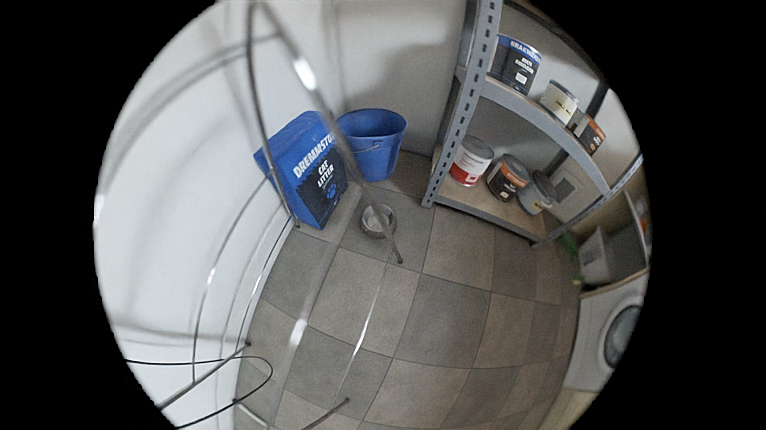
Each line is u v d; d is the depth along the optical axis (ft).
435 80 1.336
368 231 1.819
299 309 1.528
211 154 0.666
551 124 0.469
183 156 0.443
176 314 0.466
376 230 1.767
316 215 1.684
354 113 1.864
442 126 1.927
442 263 1.735
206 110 0.444
